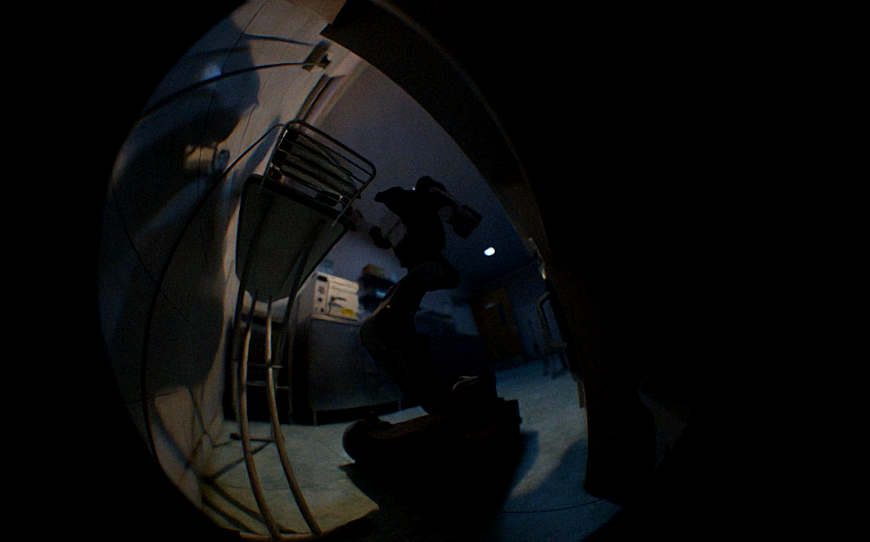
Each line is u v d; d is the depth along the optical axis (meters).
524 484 0.219
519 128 0.122
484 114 0.330
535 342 4.280
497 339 4.389
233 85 0.095
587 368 0.228
